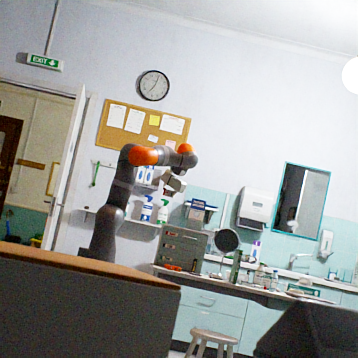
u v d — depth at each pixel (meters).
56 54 7.227
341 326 2.696
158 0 6.980
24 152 11.303
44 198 11.301
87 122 7.194
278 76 7.369
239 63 7.349
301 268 7.266
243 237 7.244
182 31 7.327
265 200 7.102
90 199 7.170
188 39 7.327
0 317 2.627
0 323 2.628
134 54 7.280
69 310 2.732
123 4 7.268
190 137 7.273
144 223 7.022
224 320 6.617
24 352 2.667
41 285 2.686
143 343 2.860
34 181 11.305
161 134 7.243
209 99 7.307
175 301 2.911
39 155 11.332
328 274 6.990
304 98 7.375
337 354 2.590
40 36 7.226
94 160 7.180
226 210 7.247
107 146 7.195
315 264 7.279
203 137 7.282
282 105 7.355
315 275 7.272
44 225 11.270
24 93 11.350
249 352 6.616
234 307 6.629
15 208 11.254
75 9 7.265
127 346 2.833
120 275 2.834
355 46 7.040
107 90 7.242
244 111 7.325
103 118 7.207
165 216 7.097
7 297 2.635
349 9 6.101
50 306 2.702
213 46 7.340
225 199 7.253
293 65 7.386
